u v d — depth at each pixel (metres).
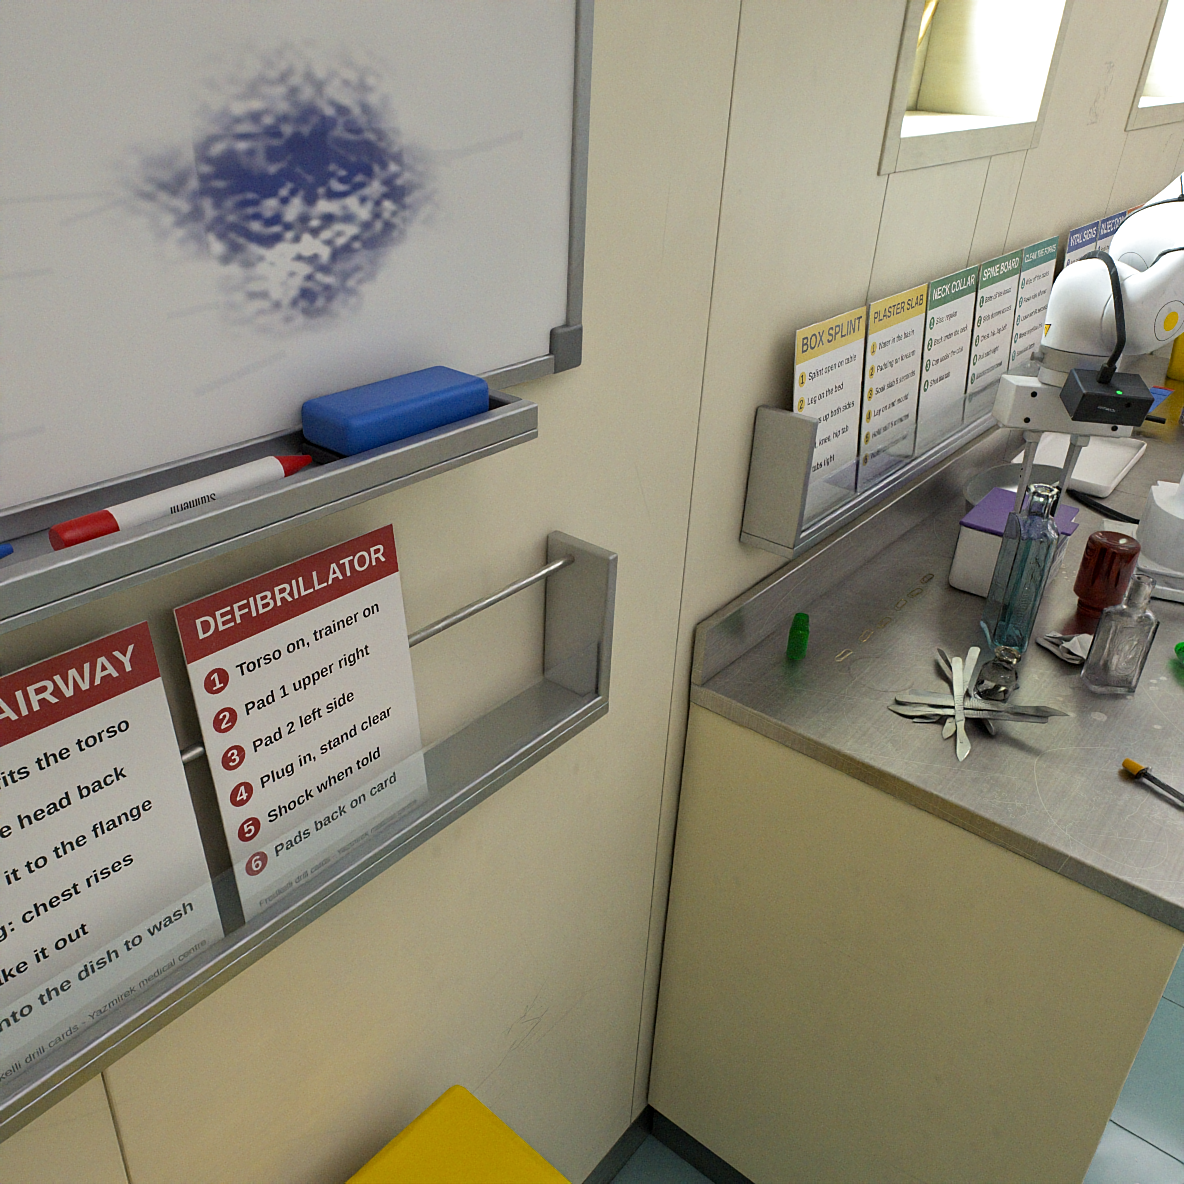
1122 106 1.634
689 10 0.740
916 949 1.039
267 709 0.600
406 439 0.553
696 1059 1.326
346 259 0.558
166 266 0.482
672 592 1.009
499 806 0.891
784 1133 1.268
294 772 0.626
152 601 0.553
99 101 0.437
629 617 0.959
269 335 0.537
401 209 0.577
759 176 0.883
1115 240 1.067
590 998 1.176
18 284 0.435
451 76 0.574
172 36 0.451
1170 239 1.012
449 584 0.740
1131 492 1.625
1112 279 0.992
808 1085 1.211
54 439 0.468
